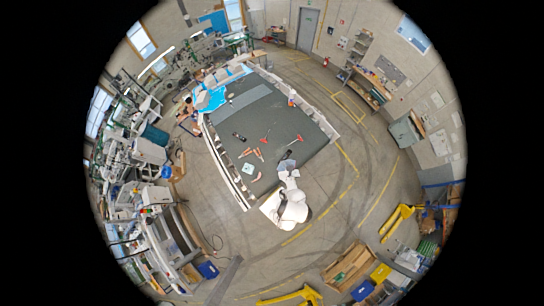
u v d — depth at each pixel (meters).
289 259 1.510
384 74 1.620
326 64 2.978
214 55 3.776
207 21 1.896
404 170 1.934
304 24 2.255
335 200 1.847
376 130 2.315
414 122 1.359
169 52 2.562
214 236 1.637
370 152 2.123
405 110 1.619
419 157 1.643
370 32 0.979
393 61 1.131
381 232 1.444
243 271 1.399
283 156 1.220
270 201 1.157
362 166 2.028
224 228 1.704
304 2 1.341
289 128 1.344
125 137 0.796
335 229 1.667
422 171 1.602
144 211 0.733
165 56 2.573
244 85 1.613
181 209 1.694
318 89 2.690
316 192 1.909
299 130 1.335
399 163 2.007
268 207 1.137
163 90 2.517
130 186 1.081
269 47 3.704
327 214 1.773
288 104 1.456
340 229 1.657
